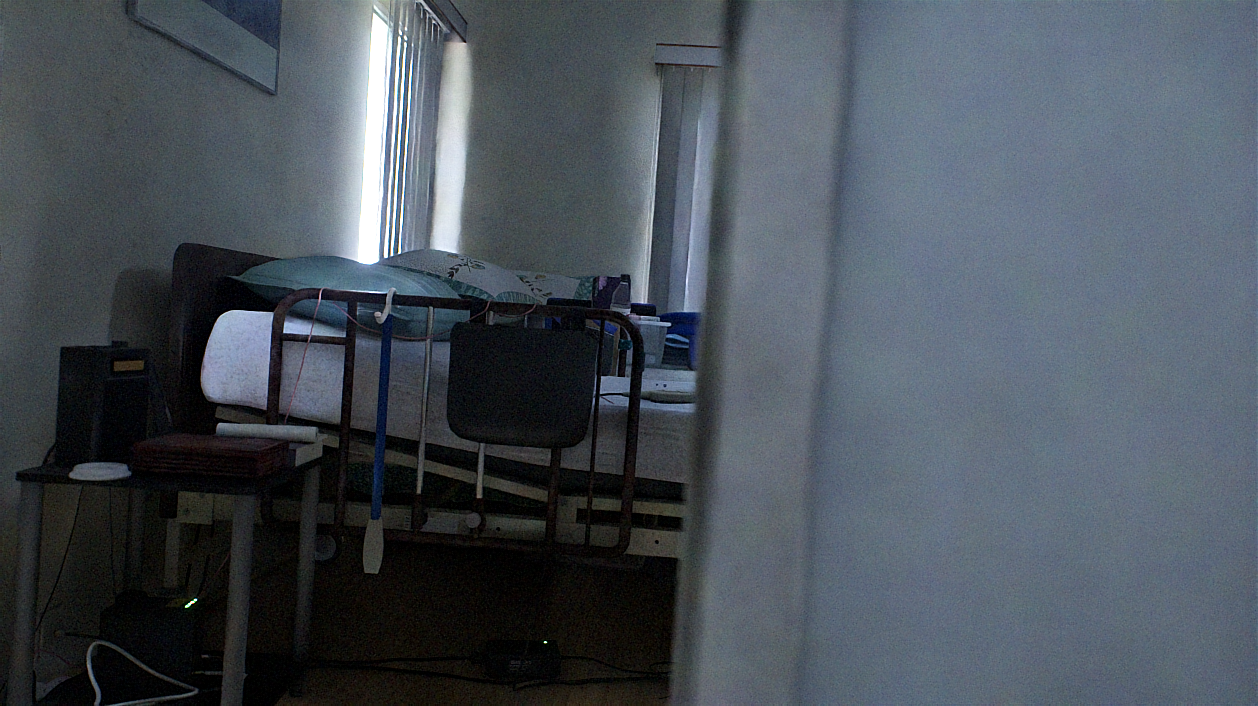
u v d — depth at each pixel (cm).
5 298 167.7
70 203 182.4
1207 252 54.2
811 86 54.3
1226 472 54.5
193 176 224.1
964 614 56.0
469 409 187.6
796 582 55.2
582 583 288.0
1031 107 54.8
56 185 178.3
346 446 194.4
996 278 55.2
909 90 55.3
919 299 55.6
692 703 57.5
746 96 54.6
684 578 62.2
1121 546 55.1
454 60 398.9
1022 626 55.7
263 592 257.4
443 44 399.0
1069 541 55.3
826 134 54.3
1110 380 54.9
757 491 55.2
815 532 56.5
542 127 396.7
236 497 155.1
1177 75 54.1
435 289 242.9
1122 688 55.3
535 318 354.7
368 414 196.3
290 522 195.5
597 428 196.0
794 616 55.3
